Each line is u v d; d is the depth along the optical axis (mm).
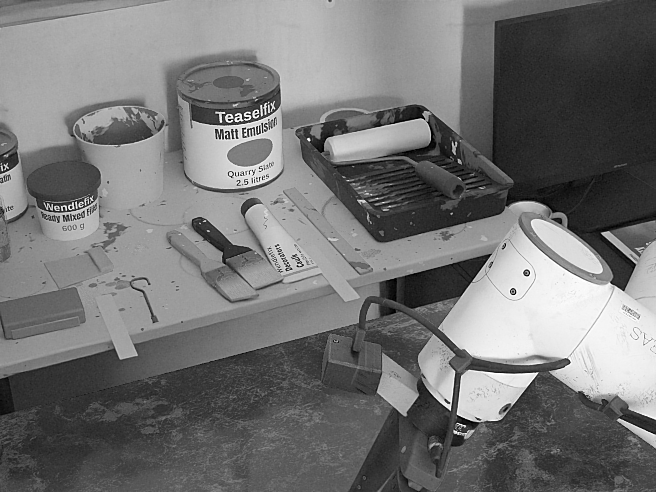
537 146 2215
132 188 1944
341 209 1951
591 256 898
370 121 2122
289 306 2428
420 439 920
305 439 1333
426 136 2090
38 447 1330
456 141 2038
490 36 2314
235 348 2424
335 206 1960
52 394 2302
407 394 928
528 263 860
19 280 1791
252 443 1329
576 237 917
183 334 2357
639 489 1256
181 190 2015
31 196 2007
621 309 868
